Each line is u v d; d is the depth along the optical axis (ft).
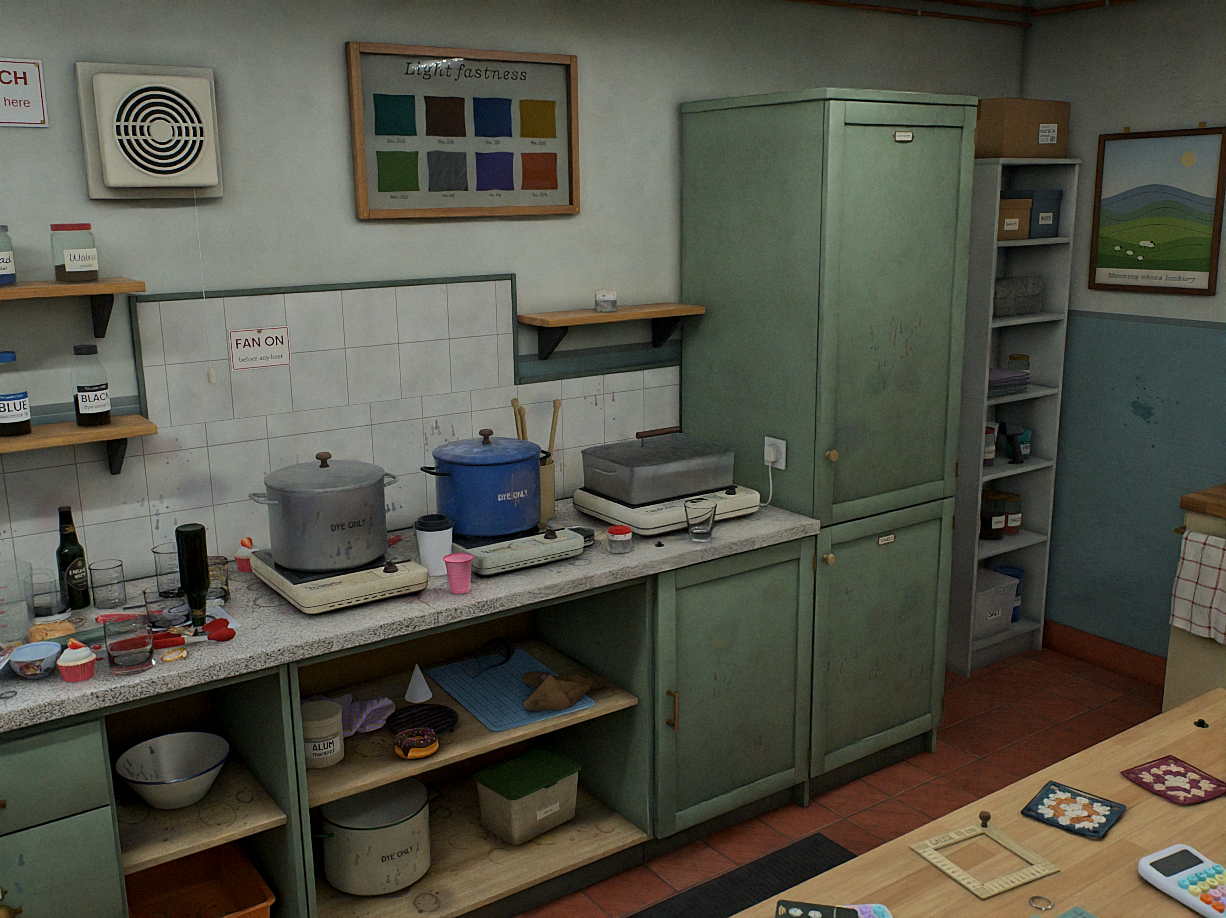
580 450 11.417
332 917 9.065
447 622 8.460
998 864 5.509
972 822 5.875
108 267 8.673
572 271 11.023
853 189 10.129
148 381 8.957
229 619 8.266
